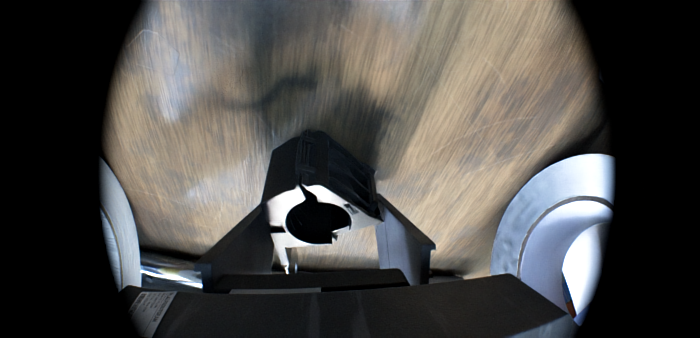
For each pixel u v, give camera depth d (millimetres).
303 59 91
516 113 117
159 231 151
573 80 106
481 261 229
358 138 118
